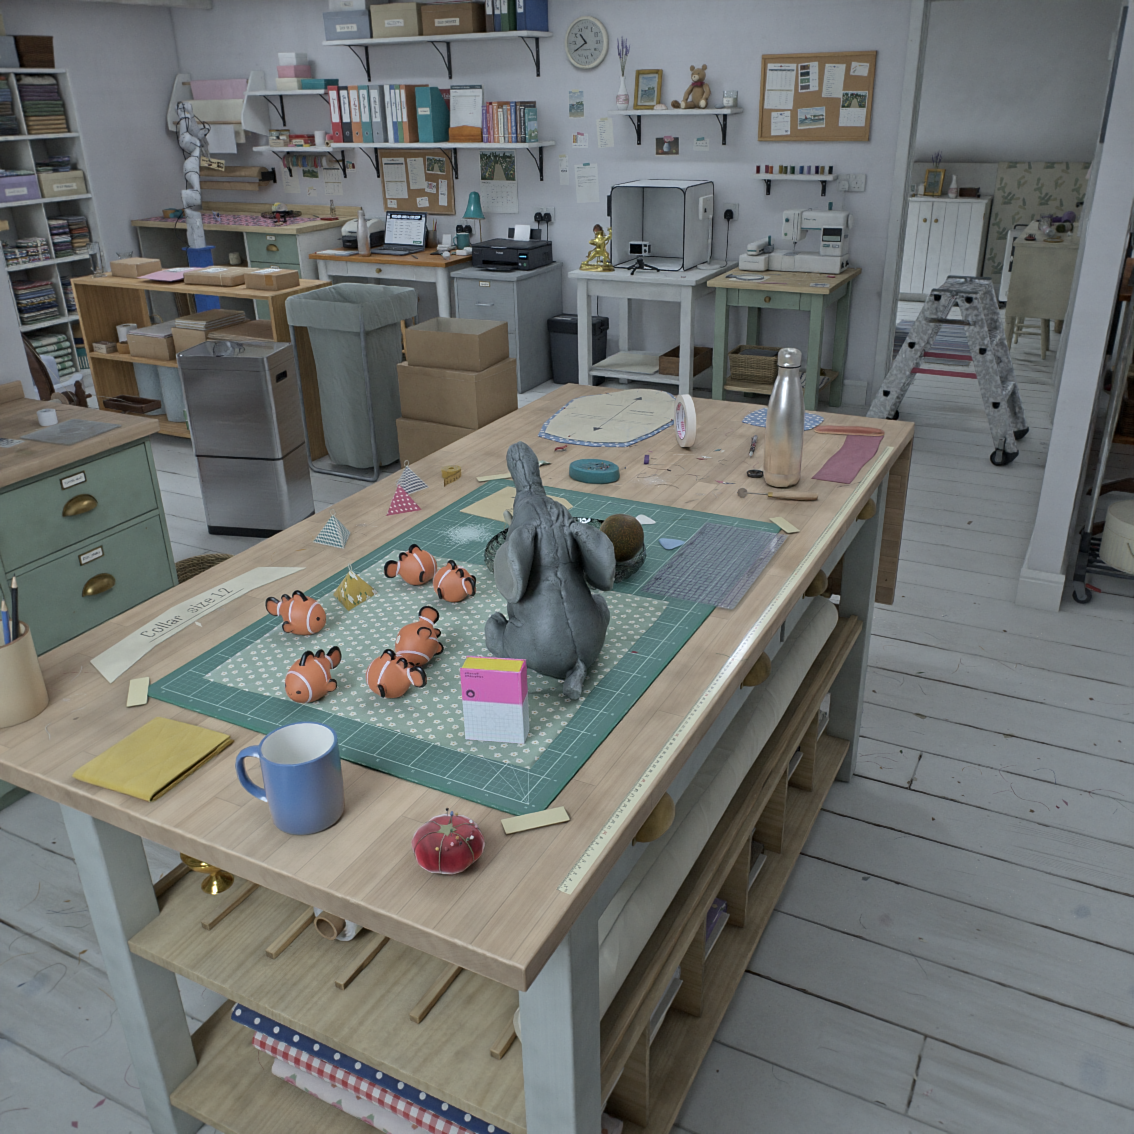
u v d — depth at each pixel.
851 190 5.327
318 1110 1.676
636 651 1.424
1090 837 2.437
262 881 1.062
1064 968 2.076
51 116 5.945
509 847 1.066
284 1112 1.674
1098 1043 1.913
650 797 1.147
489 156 6.203
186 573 3.283
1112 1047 1.905
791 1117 1.790
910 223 8.126
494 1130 1.483
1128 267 4.795
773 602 1.556
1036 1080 1.845
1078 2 6.220
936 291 4.646
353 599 1.563
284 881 1.043
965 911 2.224
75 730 1.281
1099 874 2.318
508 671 1.190
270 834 1.093
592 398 2.588
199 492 4.686
